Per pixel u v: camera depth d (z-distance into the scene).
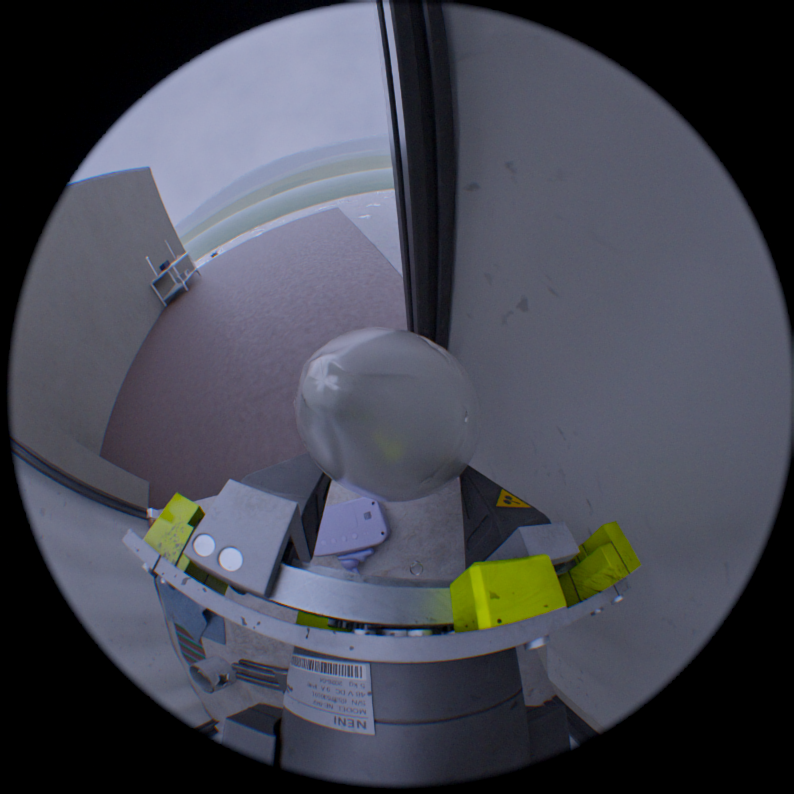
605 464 0.080
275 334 1.829
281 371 1.565
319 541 0.284
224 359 1.746
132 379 1.957
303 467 0.083
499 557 0.060
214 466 1.164
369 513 0.335
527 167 0.058
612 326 0.066
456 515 0.334
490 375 0.184
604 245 0.052
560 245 0.073
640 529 0.053
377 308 1.865
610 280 0.058
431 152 0.081
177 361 1.898
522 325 0.126
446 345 0.228
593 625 0.068
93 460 0.495
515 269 0.106
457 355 0.217
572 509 0.107
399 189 0.107
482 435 0.250
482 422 0.237
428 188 0.101
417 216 0.111
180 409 1.469
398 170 0.095
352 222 3.783
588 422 0.093
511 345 0.144
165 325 2.689
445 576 0.278
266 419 1.343
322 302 2.018
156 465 1.154
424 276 0.149
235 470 1.150
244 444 1.249
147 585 0.167
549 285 0.092
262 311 2.105
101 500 0.149
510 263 0.107
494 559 0.063
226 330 2.028
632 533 0.057
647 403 0.054
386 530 0.292
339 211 4.838
